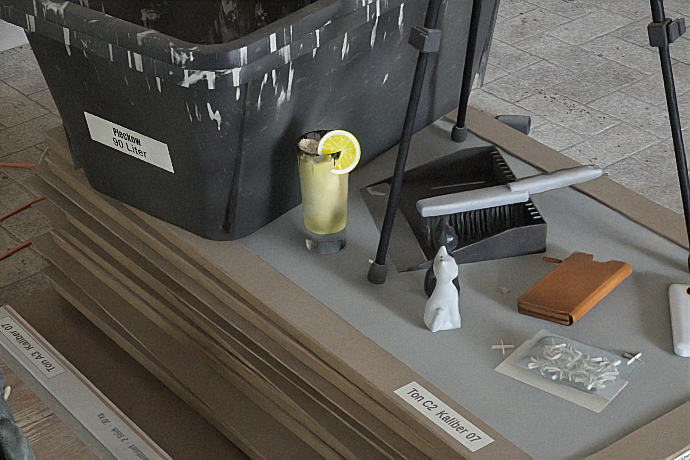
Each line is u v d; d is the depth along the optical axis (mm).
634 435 1791
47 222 3257
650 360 1925
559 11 4182
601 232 2194
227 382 2243
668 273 2098
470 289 2073
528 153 2394
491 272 2108
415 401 1854
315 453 2100
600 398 1859
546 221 2223
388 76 2293
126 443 2219
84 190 2385
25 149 3546
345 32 2083
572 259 2097
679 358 1928
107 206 2335
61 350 2500
